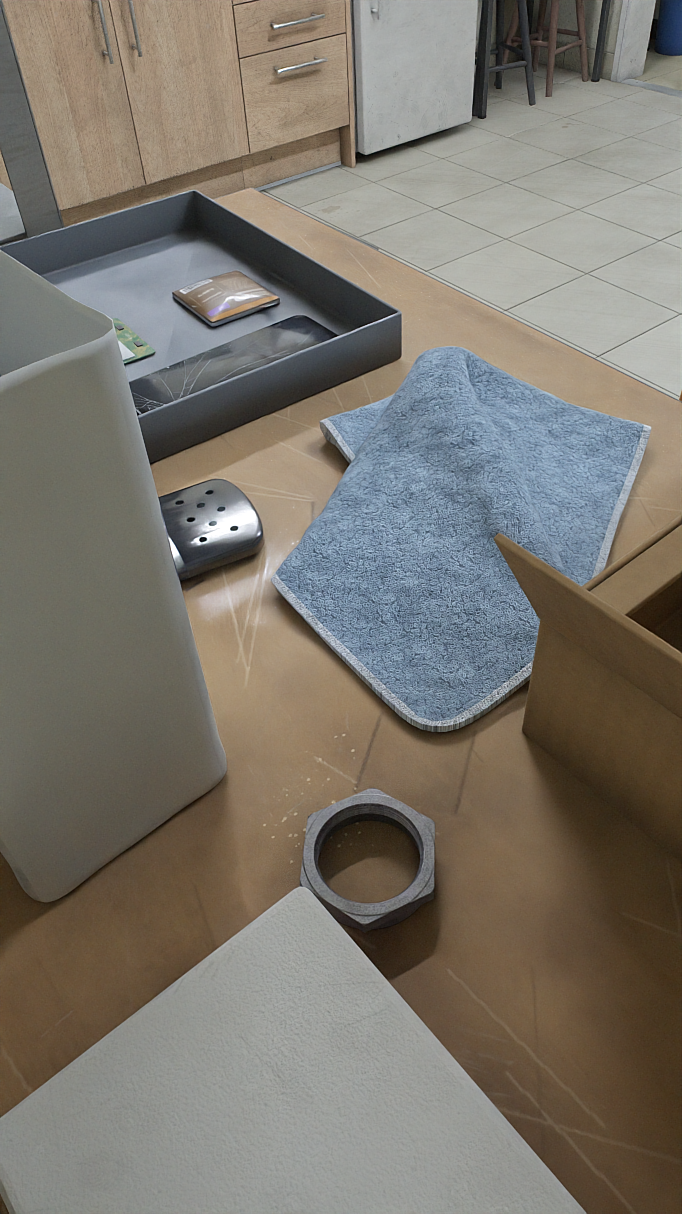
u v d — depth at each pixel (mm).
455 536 447
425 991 310
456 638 418
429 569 438
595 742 345
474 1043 298
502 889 336
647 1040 296
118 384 235
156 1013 257
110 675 294
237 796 370
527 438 514
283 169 3122
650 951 317
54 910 338
